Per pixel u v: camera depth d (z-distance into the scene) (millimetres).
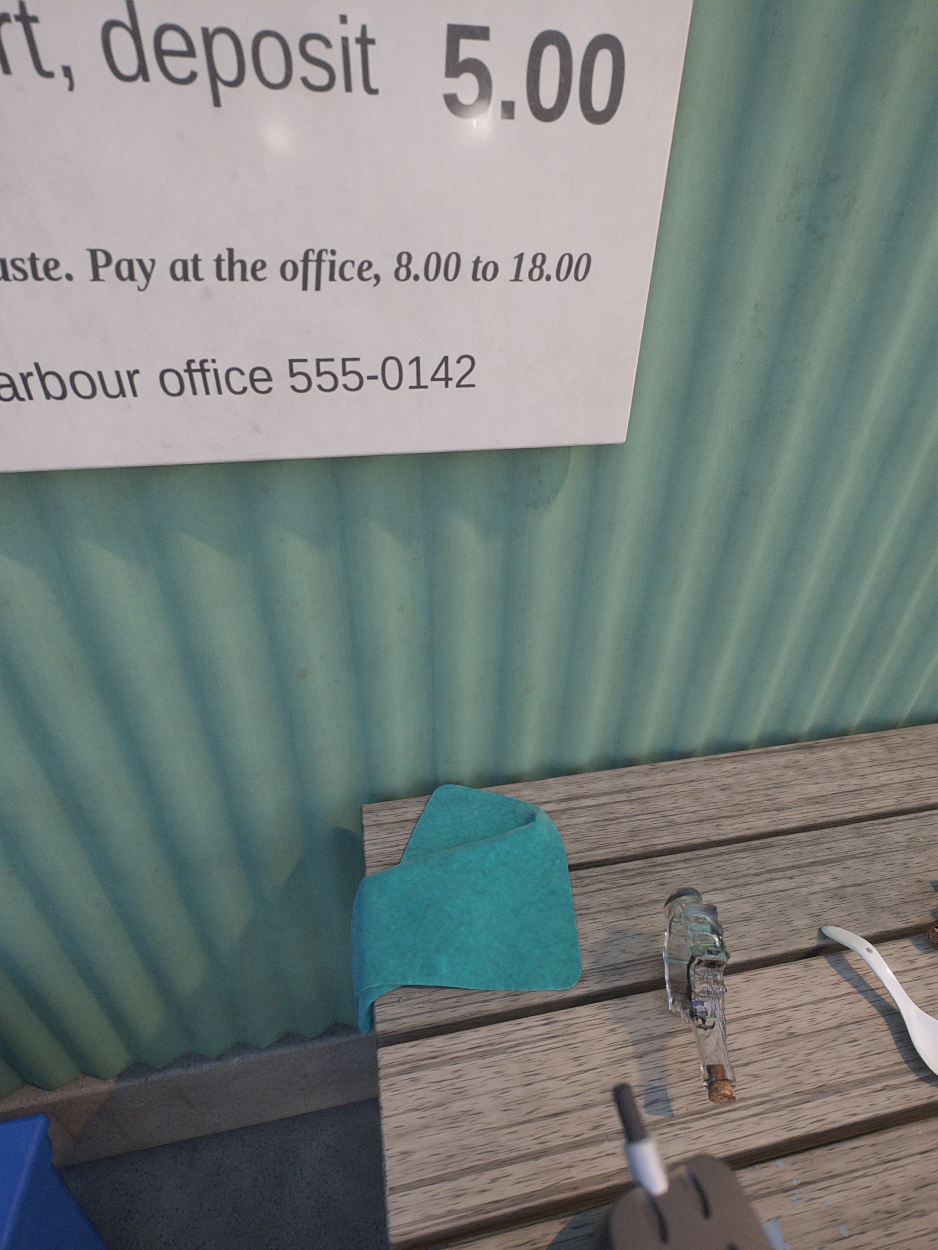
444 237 410
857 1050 505
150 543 523
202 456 456
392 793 730
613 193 416
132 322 402
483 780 769
